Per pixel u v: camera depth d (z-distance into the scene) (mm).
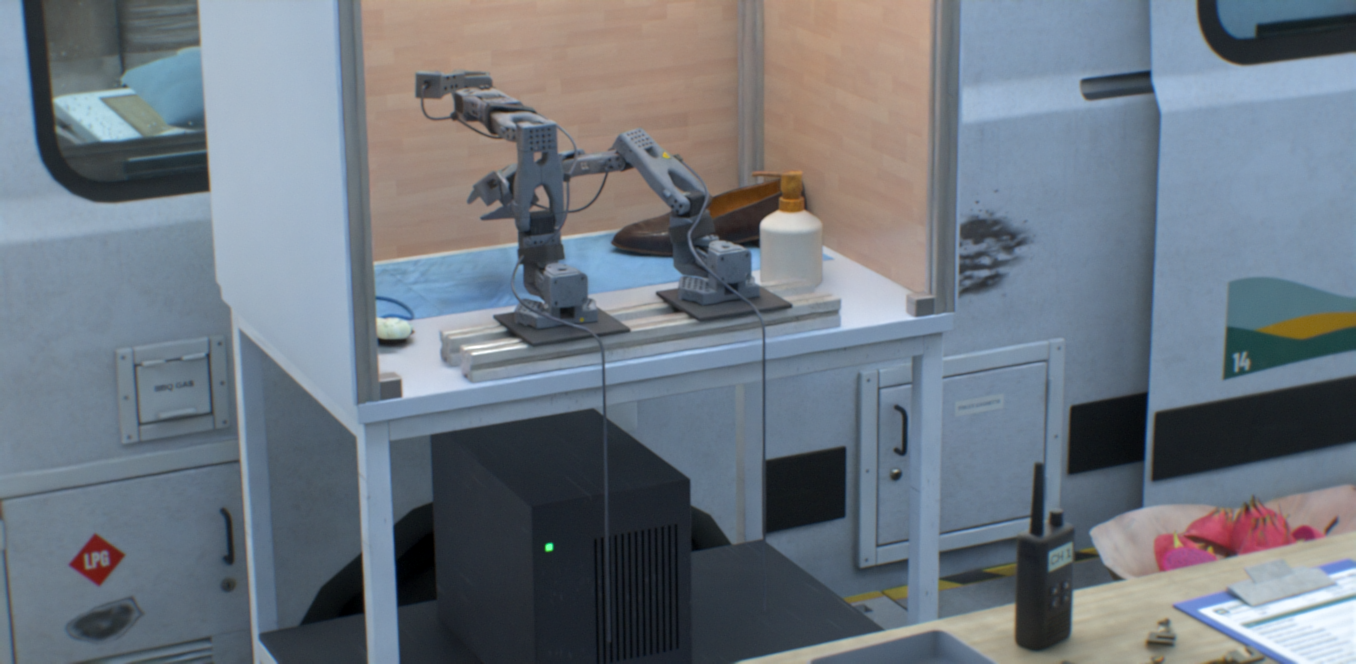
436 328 3695
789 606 4119
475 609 3933
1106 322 4945
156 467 4221
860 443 4775
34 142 4055
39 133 4059
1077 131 4805
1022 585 2572
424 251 4038
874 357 3715
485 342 3502
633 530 3741
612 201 4146
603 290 3851
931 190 3690
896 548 4868
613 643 3777
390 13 3913
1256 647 2579
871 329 3689
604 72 4082
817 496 4773
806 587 4187
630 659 3796
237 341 3916
